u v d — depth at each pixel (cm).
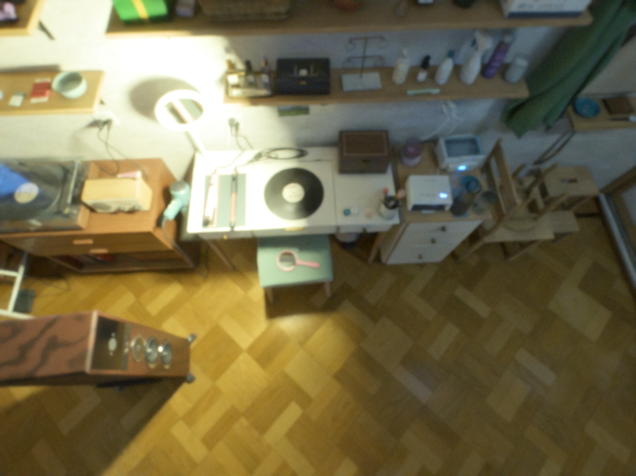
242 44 127.0
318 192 169.3
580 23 104.1
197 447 193.7
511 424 198.5
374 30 102.9
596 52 118.5
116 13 103.2
